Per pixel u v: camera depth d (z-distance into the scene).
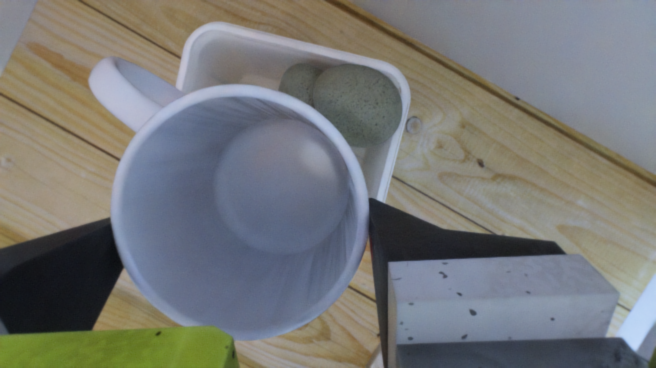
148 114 0.129
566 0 0.223
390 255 0.079
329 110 0.252
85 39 0.399
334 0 0.392
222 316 0.127
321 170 0.206
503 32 0.291
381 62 0.297
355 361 0.416
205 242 0.171
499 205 0.402
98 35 0.399
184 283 0.135
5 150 0.409
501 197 0.401
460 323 0.065
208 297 0.136
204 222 0.181
